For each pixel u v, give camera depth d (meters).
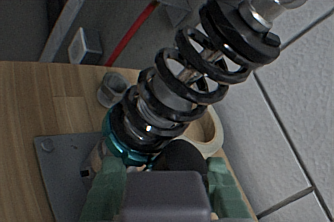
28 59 1.015
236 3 0.159
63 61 0.767
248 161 0.480
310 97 0.422
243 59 0.155
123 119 0.200
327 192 0.429
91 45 0.612
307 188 0.448
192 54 0.152
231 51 0.149
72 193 0.237
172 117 0.178
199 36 0.181
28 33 1.043
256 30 0.156
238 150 0.486
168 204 0.096
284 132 0.453
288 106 0.439
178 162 0.185
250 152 0.476
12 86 0.219
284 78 0.436
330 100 0.410
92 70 0.323
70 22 0.738
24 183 0.203
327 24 0.397
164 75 0.162
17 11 1.001
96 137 0.286
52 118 0.253
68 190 0.234
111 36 0.627
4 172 0.189
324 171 0.427
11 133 0.206
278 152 0.455
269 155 0.462
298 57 0.422
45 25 1.148
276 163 0.458
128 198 0.095
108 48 0.636
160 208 0.094
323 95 0.414
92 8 0.668
